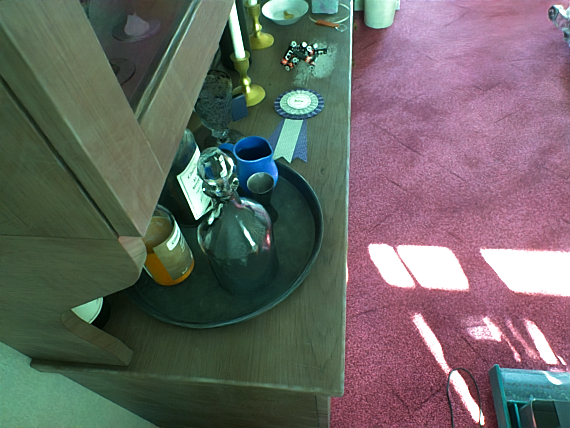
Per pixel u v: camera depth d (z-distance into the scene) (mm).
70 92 201
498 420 1227
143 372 556
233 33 792
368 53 2517
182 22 345
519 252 1602
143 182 279
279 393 607
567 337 1390
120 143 248
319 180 749
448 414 1270
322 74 951
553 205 1728
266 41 1042
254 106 895
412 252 1633
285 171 745
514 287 1513
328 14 1121
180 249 588
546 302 1470
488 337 1407
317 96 897
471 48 2478
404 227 1709
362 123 2125
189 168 607
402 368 1363
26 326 463
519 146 1951
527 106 2123
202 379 546
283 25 1100
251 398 653
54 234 288
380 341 1423
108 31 428
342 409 1298
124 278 336
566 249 1596
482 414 1264
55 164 225
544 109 2100
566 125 2018
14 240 301
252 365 552
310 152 796
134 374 557
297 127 839
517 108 2118
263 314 596
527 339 1394
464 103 2170
